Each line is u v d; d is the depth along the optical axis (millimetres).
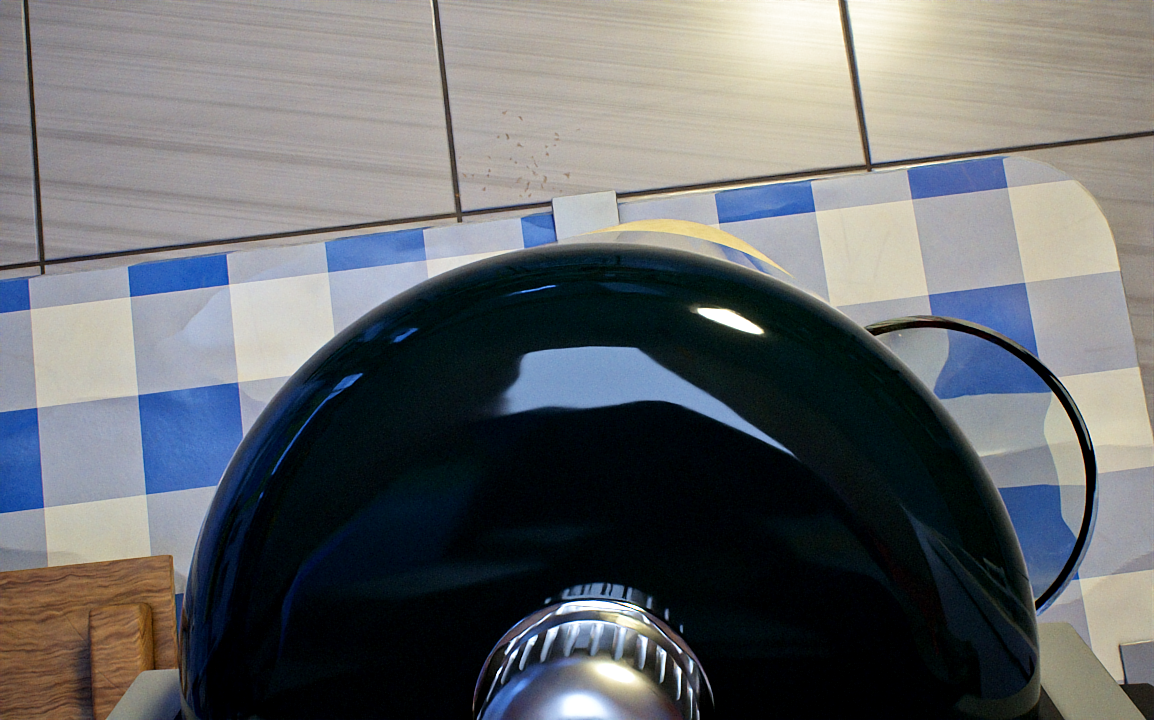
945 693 90
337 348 95
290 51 1235
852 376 90
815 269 448
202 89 1229
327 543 91
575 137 1225
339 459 91
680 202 451
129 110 1225
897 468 89
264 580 92
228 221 1210
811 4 1246
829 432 89
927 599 89
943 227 451
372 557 91
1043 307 447
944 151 1226
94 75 1230
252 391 440
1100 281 448
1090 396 443
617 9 1244
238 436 438
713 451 89
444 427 90
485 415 90
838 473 89
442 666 92
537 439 90
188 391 440
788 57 1238
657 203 451
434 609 91
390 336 93
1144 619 432
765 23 1243
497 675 88
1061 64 1240
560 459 90
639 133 1226
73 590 385
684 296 91
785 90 1234
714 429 89
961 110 1232
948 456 91
